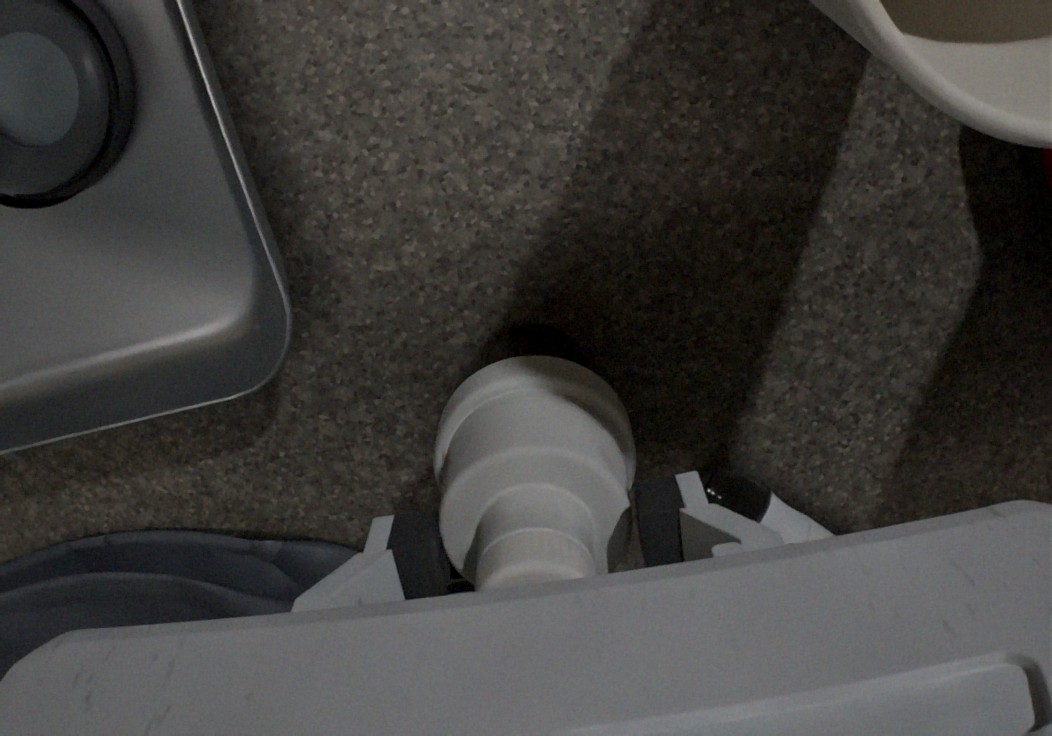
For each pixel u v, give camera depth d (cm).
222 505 29.2
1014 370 26.6
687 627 13.4
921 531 14.4
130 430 27.9
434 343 26.4
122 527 29.7
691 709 11.8
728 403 27.2
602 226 24.8
